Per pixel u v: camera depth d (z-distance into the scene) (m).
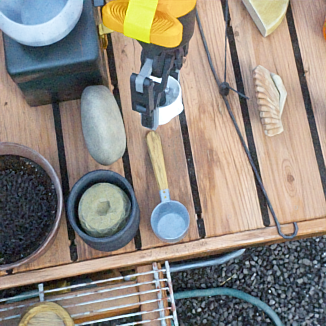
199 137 1.133
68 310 1.092
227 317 1.858
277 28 1.172
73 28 1.042
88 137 1.048
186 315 1.863
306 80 1.148
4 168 1.075
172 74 0.973
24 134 1.148
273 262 1.880
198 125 1.138
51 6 1.045
